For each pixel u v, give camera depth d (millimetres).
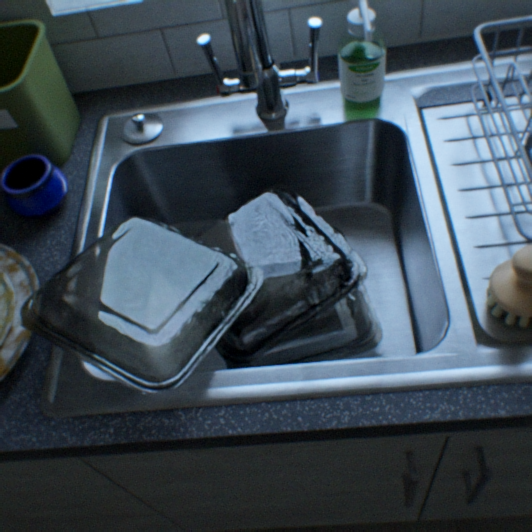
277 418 604
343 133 849
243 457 805
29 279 735
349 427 588
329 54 928
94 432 628
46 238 800
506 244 682
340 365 624
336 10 869
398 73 873
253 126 859
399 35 906
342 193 946
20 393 669
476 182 743
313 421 597
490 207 718
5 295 728
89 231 792
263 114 859
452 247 686
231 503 1043
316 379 619
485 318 635
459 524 1331
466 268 674
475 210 719
